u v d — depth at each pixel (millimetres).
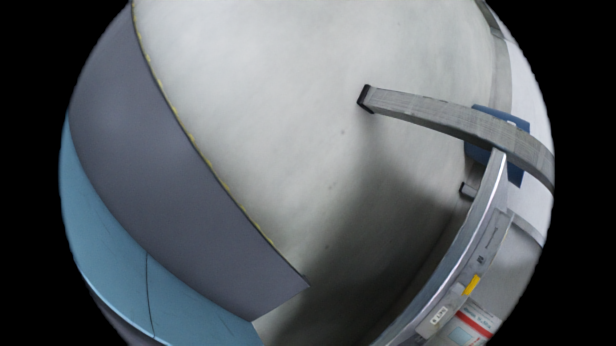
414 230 641
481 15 551
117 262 101
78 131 88
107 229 111
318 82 326
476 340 202
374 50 349
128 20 79
